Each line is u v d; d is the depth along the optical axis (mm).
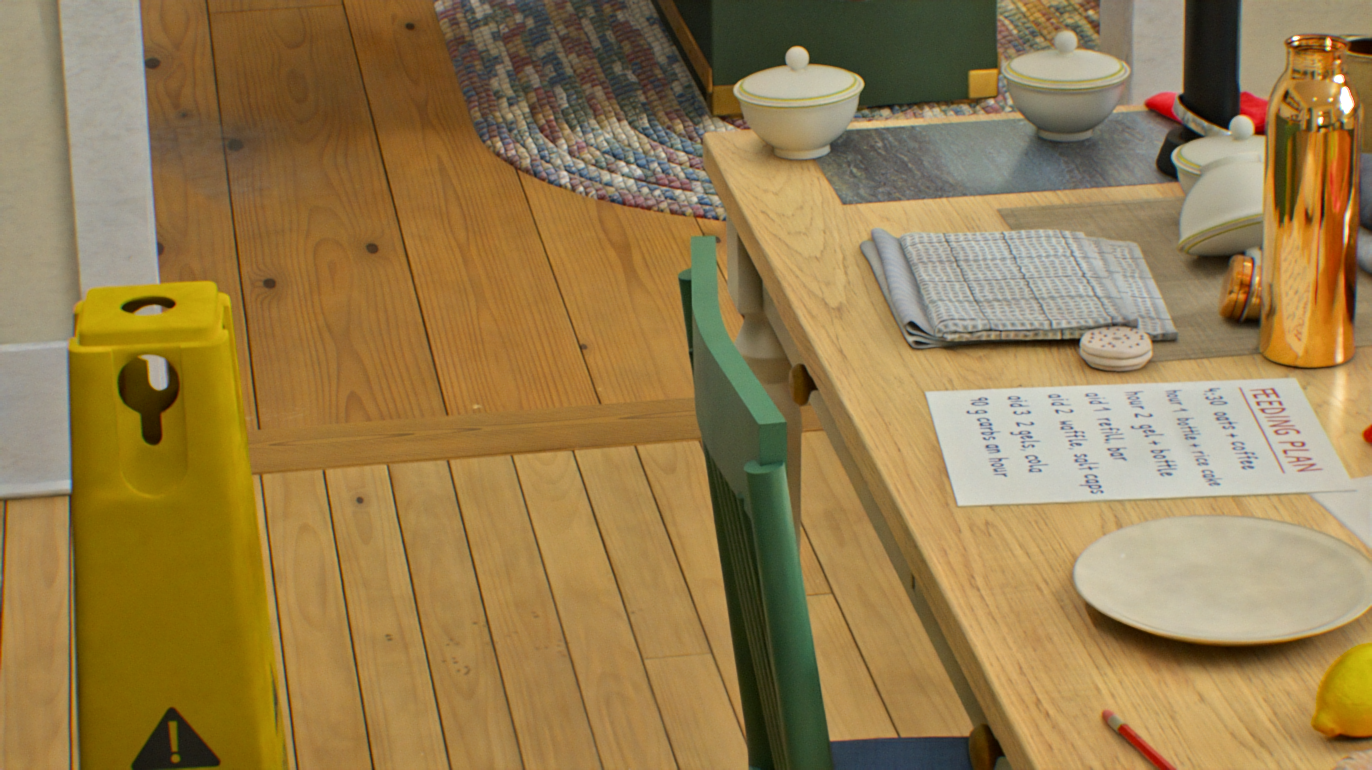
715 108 5948
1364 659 2245
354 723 4014
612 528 4487
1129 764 2236
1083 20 6480
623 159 5801
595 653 4165
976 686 2387
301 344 5089
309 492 4608
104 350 2466
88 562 2509
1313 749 2248
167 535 2508
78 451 2486
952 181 3264
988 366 2852
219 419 2487
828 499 4556
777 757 2768
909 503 2610
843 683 4082
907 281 2987
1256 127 3330
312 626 4245
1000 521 2577
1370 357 2854
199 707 2548
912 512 2595
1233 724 2282
